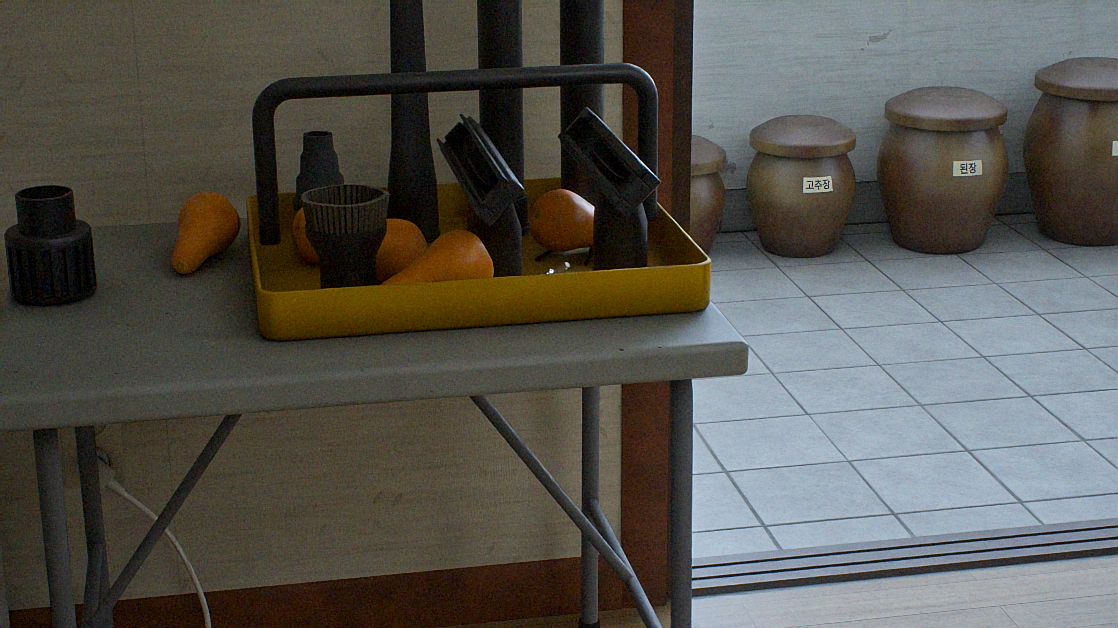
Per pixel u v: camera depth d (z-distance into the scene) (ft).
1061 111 12.826
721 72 13.082
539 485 7.758
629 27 7.185
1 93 6.822
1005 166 12.782
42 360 5.522
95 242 6.695
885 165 12.864
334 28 6.982
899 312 11.739
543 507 7.794
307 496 7.571
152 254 6.548
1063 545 8.498
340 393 5.426
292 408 5.418
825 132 12.582
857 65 13.261
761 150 12.660
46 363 5.497
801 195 12.580
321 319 5.652
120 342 5.669
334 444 7.521
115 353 5.576
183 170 7.044
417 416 7.552
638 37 7.199
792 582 8.196
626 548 7.915
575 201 6.319
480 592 7.843
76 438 6.968
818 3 13.057
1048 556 8.416
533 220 6.364
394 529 7.694
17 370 5.443
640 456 7.780
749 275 12.497
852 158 13.484
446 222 6.834
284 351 5.581
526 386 5.533
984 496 9.078
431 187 6.539
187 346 5.630
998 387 10.479
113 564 7.502
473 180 5.936
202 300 6.052
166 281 6.248
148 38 6.861
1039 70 13.125
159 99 6.941
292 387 5.391
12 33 6.762
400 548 7.727
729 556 8.417
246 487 7.507
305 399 5.411
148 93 6.926
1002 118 12.656
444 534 7.745
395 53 6.407
